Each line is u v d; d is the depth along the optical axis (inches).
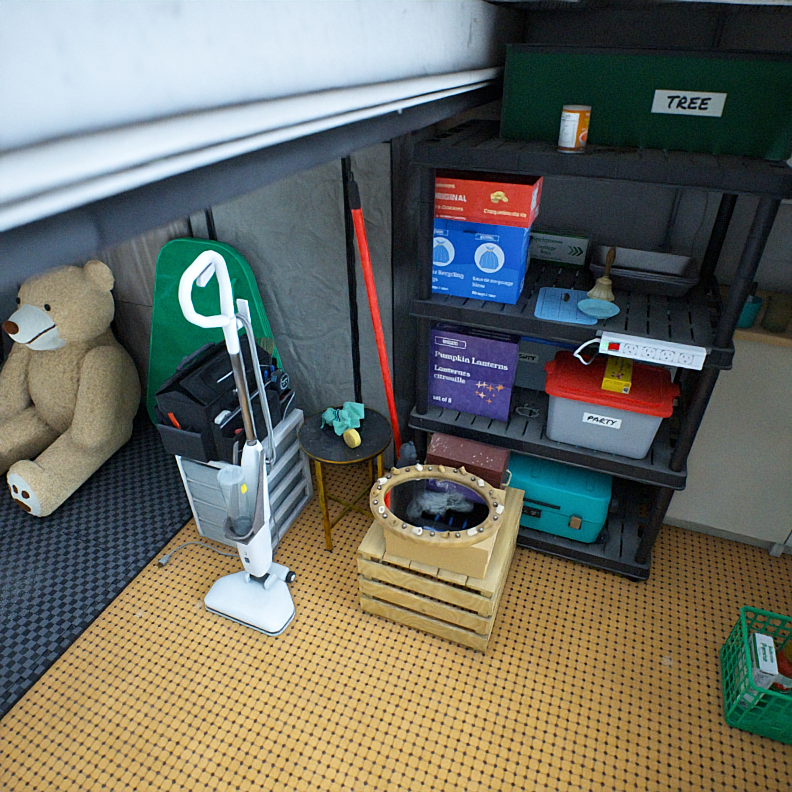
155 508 87.53
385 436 74.24
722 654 65.53
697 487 77.27
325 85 28.50
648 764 56.24
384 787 54.90
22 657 65.72
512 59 53.89
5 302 109.94
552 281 69.89
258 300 82.75
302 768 56.41
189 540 82.87
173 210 20.99
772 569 77.22
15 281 15.95
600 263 72.65
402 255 77.83
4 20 13.54
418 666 66.00
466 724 60.17
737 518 77.42
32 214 15.07
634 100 51.82
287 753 57.66
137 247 88.84
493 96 62.19
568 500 73.61
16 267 15.68
